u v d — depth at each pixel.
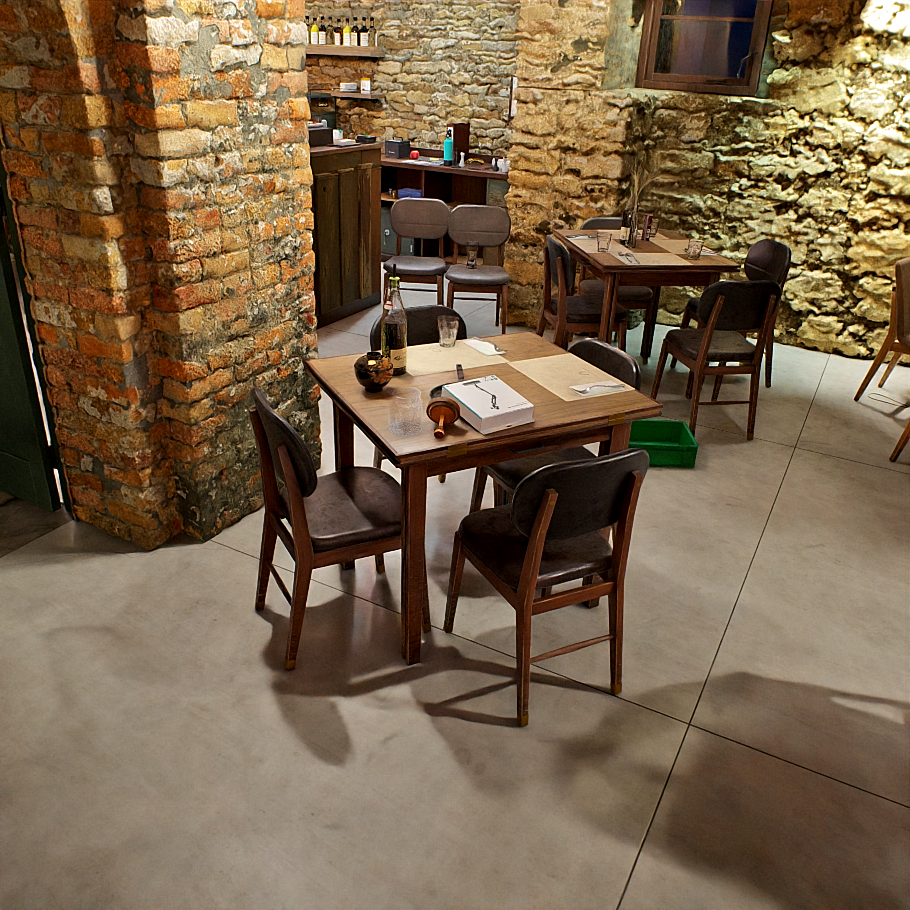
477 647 2.680
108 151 2.499
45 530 3.201
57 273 2.745
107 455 3.010
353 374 2.638
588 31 4.869
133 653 2.583
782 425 4.427
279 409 3.369
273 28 2.801
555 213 5.401
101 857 1.931
